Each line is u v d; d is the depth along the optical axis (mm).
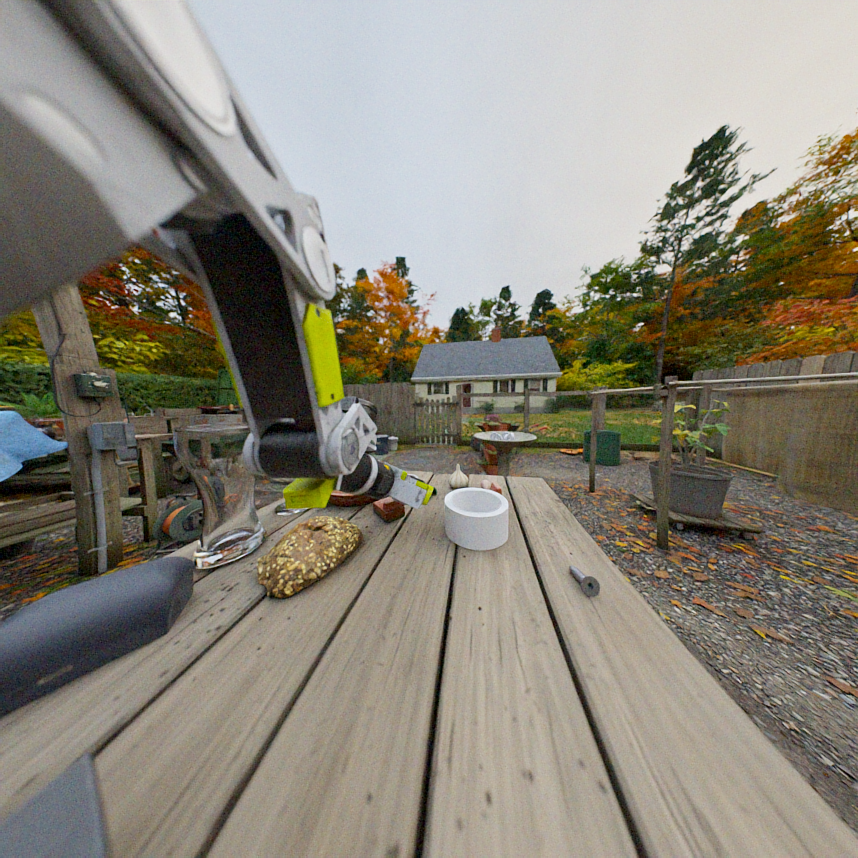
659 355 25236
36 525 1465
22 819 120
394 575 258
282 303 149
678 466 1998
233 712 161
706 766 145
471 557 286
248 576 267
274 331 154
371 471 284
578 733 148
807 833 135
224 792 137
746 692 876
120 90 87
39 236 64
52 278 64
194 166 97
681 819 130
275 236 121
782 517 2029
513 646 187
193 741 154
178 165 93
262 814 129
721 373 3722
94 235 70
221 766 143
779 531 1831
